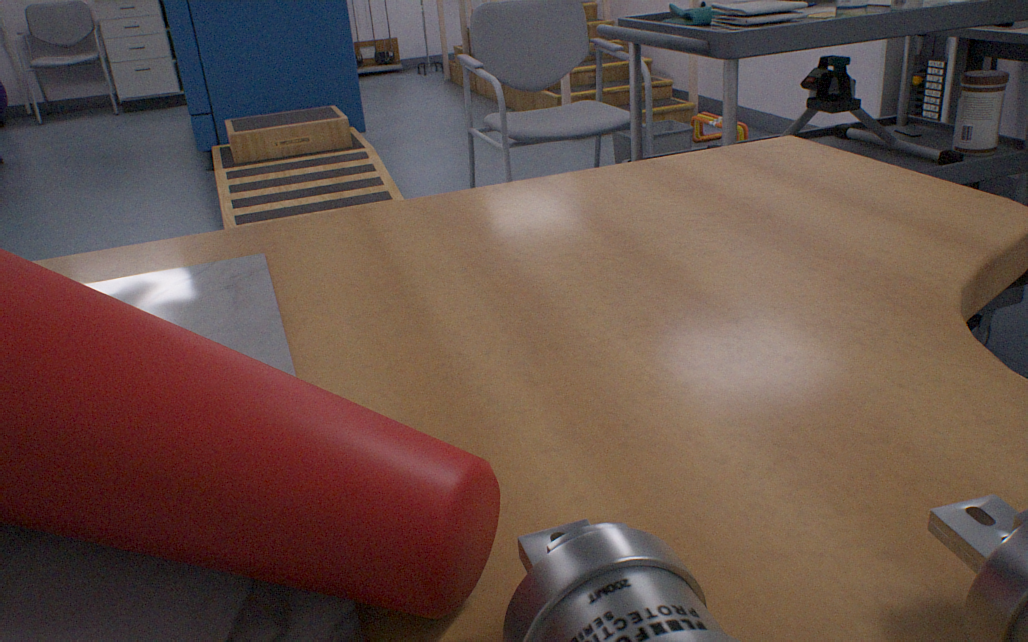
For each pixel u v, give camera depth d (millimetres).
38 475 150
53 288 170
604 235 329
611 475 185
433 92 6962
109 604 158
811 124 4492
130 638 149
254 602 155
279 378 156
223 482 141
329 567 138
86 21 7154
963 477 175
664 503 175
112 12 6813
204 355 157
